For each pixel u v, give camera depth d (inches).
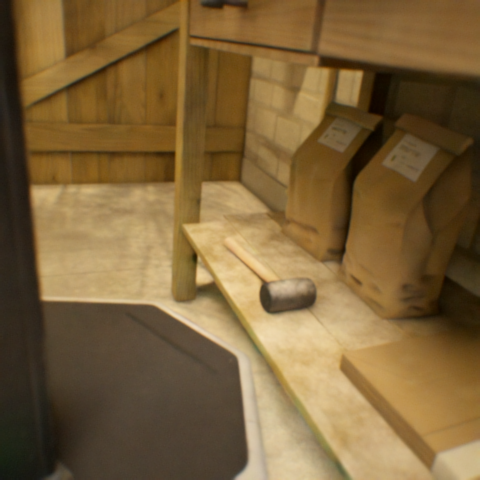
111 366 26.80
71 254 61.57
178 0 79.92
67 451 21.27
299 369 29.31
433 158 33.00
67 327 29.81
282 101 78.40
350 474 22.49
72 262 59.57
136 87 83.17
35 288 15.81
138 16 78.74
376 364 28.26
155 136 87.15
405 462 23.41
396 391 26.21
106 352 27.90
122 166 87.93
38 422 17.80
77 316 31.02
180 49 44.14
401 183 34.29
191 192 48.46
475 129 43.12
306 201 44.49
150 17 78.84
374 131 42.09
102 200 81.30
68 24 75.62
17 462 17.65
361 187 37.83
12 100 13.27
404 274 34.04
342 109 44.53
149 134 86.61
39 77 76.59
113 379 25.84
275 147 82.31
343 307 36.75
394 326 35.05
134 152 87.67
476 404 25.82
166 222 74.72
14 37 12.78
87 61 78.14
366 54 19.20
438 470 22.33
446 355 29.76
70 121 81.57
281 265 42.60
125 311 32.07
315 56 22.85
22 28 73.63
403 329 34.62
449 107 45.90
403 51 17.20
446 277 43.43
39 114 79.40
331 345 31.96
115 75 81.16
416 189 32.89
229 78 88.40
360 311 36.43
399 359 28.93
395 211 33.21
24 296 15.60
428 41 16.05
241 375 27.15
